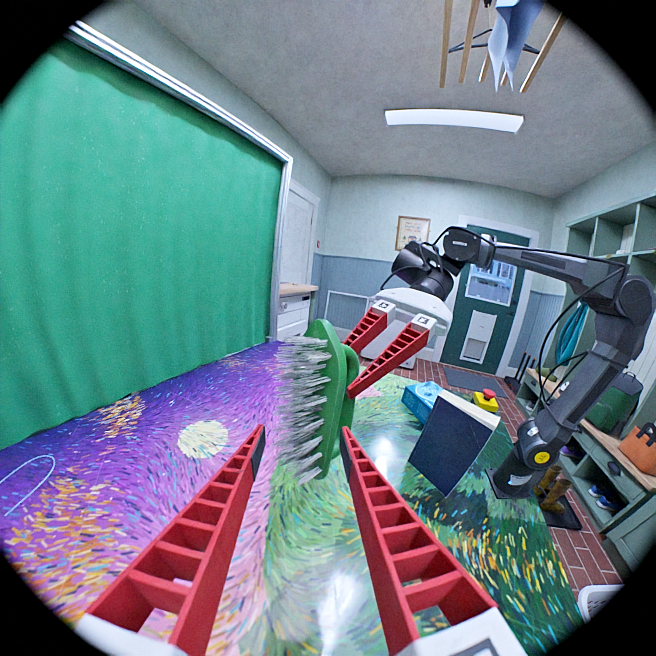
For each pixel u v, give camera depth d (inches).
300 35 22.10
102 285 12.09
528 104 24.74
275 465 12.69
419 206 93.18
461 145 53.75
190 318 21.96
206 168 17.71
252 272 29.40
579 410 6.58
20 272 5.95
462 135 48.07
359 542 7.77
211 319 24.63
